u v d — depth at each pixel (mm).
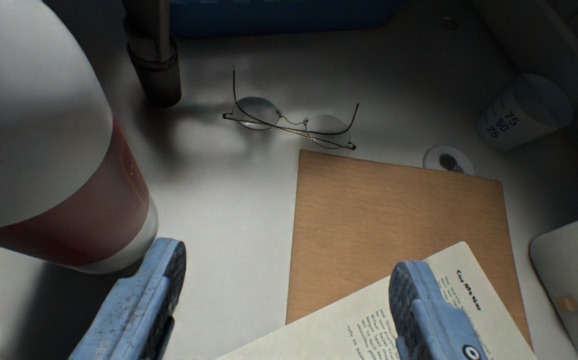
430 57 395
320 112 330
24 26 87
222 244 258
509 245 298
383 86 361
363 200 292
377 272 266
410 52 392
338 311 246
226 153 292
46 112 94
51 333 214
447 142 343
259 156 297
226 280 247
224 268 250
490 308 270
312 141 314
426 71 383
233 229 264
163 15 197
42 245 141
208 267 249
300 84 341
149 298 104
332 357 232
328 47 371
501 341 260
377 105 348
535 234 314
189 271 245
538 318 279
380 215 289
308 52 362
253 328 237
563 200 338
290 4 323
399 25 410
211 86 320
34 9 93
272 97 327
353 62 368
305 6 330
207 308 237
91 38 318
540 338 272
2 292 219
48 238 136
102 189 138
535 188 338
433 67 389
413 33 408
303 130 317
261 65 342
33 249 143
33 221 118
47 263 231
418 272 126
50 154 101
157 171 273
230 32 339
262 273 254
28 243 134
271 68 343
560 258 269
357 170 304
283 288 252
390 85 363
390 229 285
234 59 339
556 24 366
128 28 227
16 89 85
